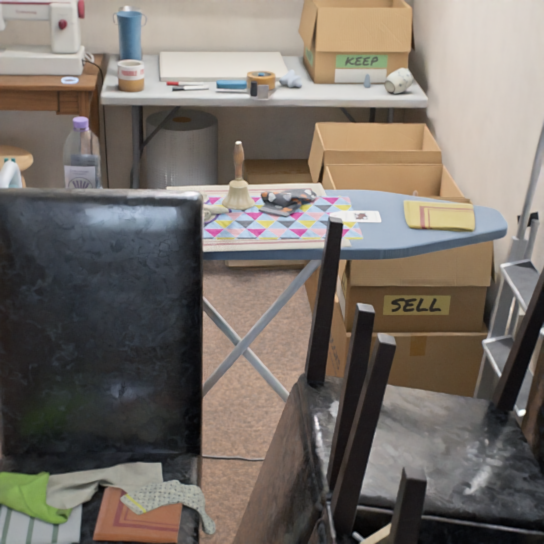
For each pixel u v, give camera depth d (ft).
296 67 14.379
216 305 13.386
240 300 13.527
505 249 10.533
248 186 9.124
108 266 7.338
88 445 7.824
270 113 15.377
